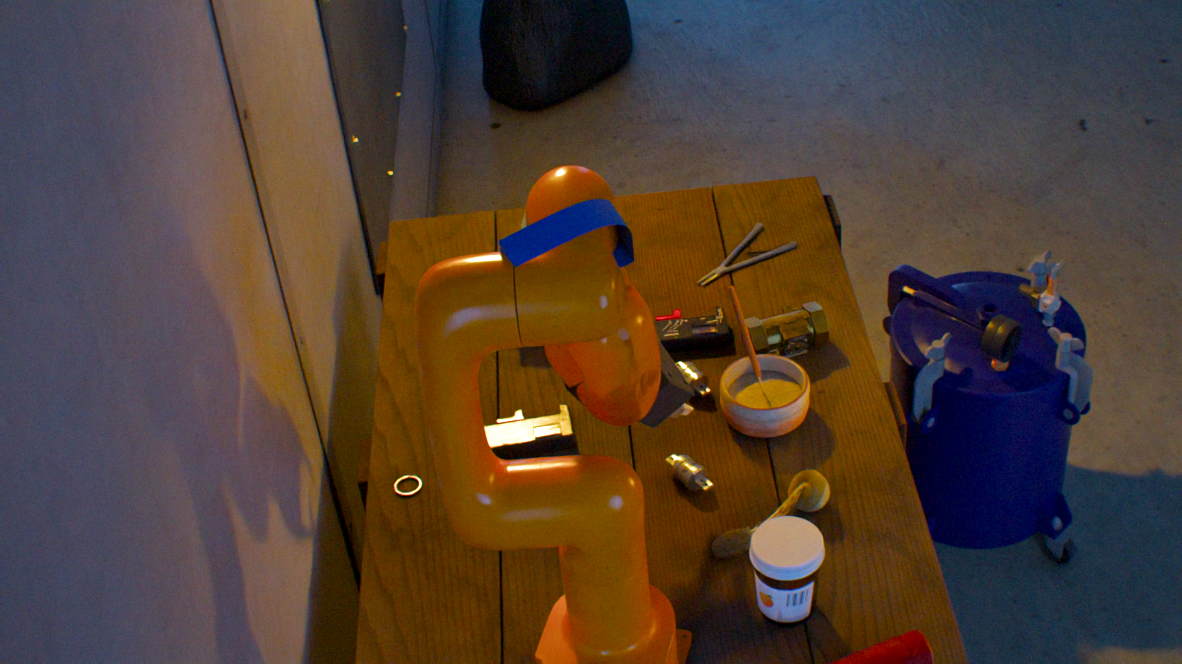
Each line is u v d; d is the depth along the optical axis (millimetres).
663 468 1716
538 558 1623
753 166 3418
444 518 1684
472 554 1636
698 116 3614
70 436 952
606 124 3622
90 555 962
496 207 3379
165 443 1165
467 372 1254
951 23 3892
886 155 3408
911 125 3502
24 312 893
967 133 3455
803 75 3731
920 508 1627
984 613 2332
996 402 2174
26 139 922
